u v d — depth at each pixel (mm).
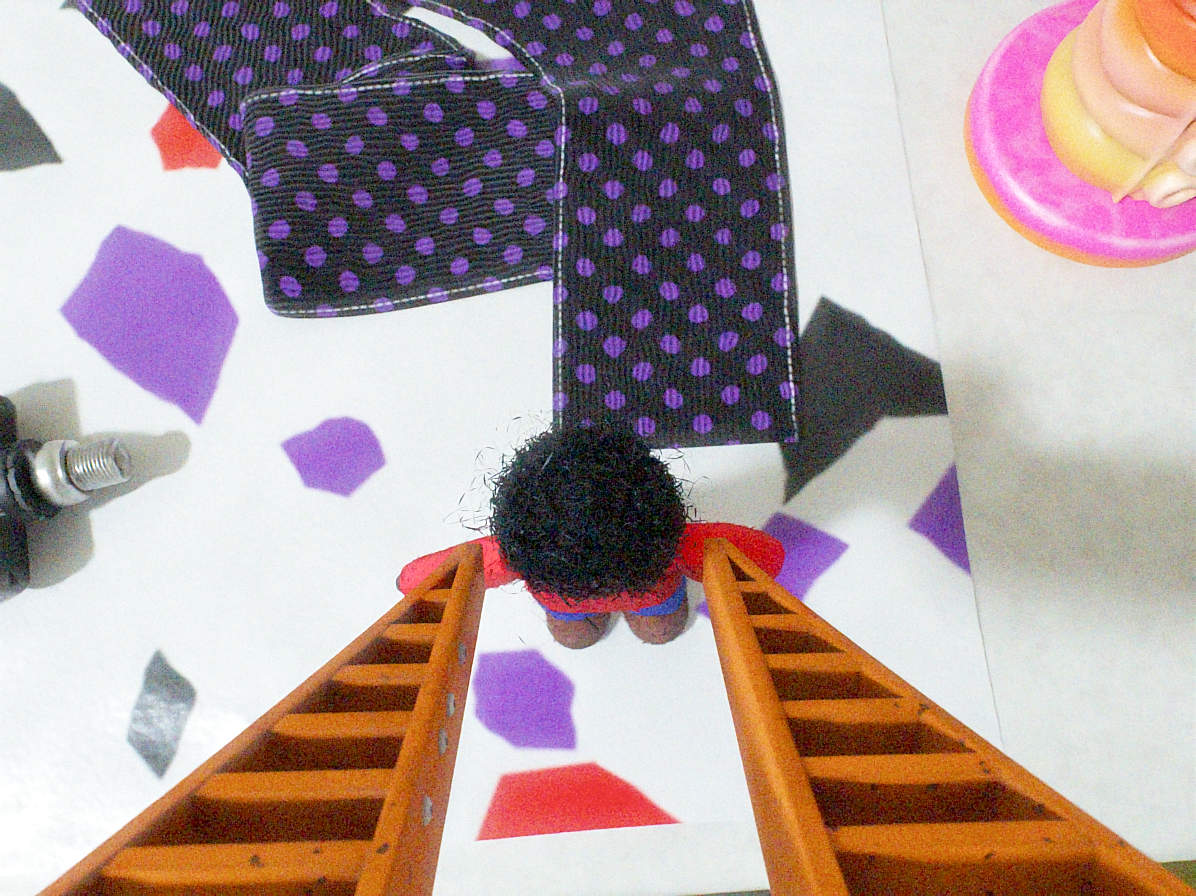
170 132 338
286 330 318
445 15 343
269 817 106
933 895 97
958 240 317
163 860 95
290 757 117
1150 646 283
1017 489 296
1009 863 95
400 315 318
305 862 94
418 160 322
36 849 281
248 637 294
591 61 331
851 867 95
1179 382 303
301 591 296
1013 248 316
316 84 319
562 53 334
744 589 152
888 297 312
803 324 311
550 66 331
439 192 323
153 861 94
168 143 337
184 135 337
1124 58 265
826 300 313
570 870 275
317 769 118
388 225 318
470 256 318
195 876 94
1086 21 285
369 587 296
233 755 111
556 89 313
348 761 118
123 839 97
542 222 320
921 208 321
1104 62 272
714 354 307
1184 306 309
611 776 280
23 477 285
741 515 297
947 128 327
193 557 300
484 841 277
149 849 96
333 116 317
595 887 274
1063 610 287
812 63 335
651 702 284
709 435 300
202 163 334
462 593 152
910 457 299
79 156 337
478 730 284
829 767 107
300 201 309
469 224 321
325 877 94
